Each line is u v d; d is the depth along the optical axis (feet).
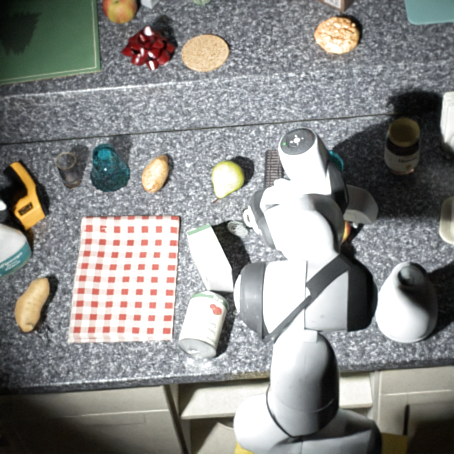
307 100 8.486
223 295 7.888
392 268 7.914
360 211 7.550
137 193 8.419
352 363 7.553
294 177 7.266
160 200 8.370
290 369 5.869
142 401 8.065
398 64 8.046
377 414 8.553
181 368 7.625
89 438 8.601
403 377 7.910
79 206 8.396
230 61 8.175
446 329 7.631
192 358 7.659
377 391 8.233
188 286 7.961
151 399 8.044
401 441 7.792
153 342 7.746
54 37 8.409
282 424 6.307
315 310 5.839
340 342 7.639
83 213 8.360
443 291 7.787
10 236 7.890
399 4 8.348
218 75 8.114
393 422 8.514
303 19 8.339
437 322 7.664
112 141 8.697
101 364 7.686
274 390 6.099
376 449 6.526
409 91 8.444
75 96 8.180
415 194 8.229
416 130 8.064
